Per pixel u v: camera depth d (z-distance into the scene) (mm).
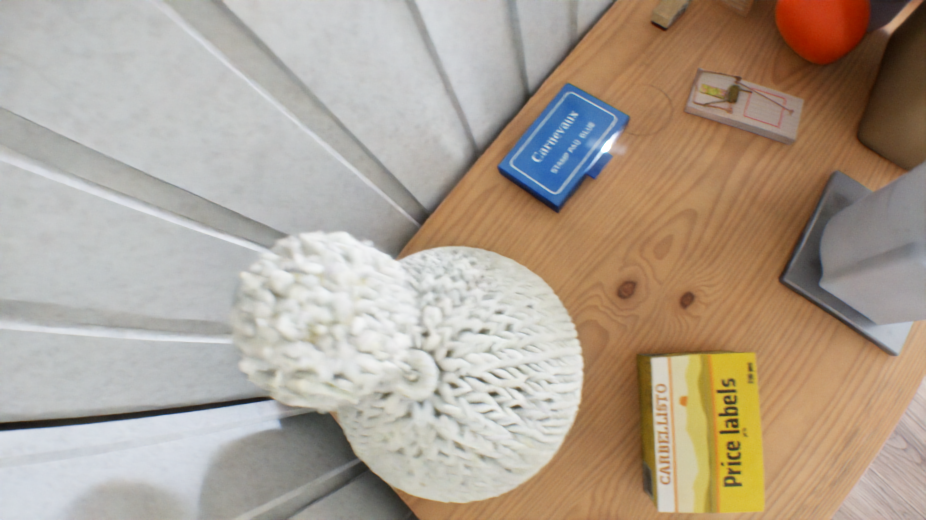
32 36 93
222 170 184
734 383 226
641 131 321
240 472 273
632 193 313
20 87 98
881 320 224
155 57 129
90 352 181
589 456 280
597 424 284
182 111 151
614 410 283
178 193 179
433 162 328
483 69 294
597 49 349
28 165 115
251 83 169
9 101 98
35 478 158
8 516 131
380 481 394
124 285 177
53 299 149
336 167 246
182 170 167
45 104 108
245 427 326
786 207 276
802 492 232
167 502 208
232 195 198
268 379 124
